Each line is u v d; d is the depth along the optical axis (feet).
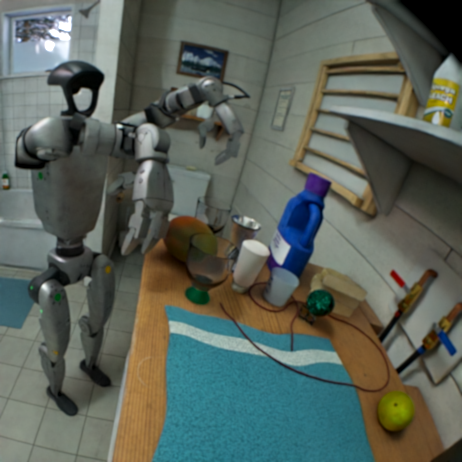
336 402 1.186
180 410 1.110
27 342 5.179
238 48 3.888
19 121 5.957
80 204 2.270
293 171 3.555
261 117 4.743
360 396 1.238
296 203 1.691
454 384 0.988
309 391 1.229
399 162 1.335
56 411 4.249
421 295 1.332
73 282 2.932
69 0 3.491
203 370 1.277
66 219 2.294
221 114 1.500
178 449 0.991
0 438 3.820
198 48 4.104
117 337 5.478
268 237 4.505
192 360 1.312
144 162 1.312
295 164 3.239
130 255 7.760
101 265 3.084
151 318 1.520
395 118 0.749
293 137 3.452
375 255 1.925
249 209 5.538
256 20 3.226
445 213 1.043
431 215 1.192
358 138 1.367
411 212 1.411
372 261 1.971
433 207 1.156
